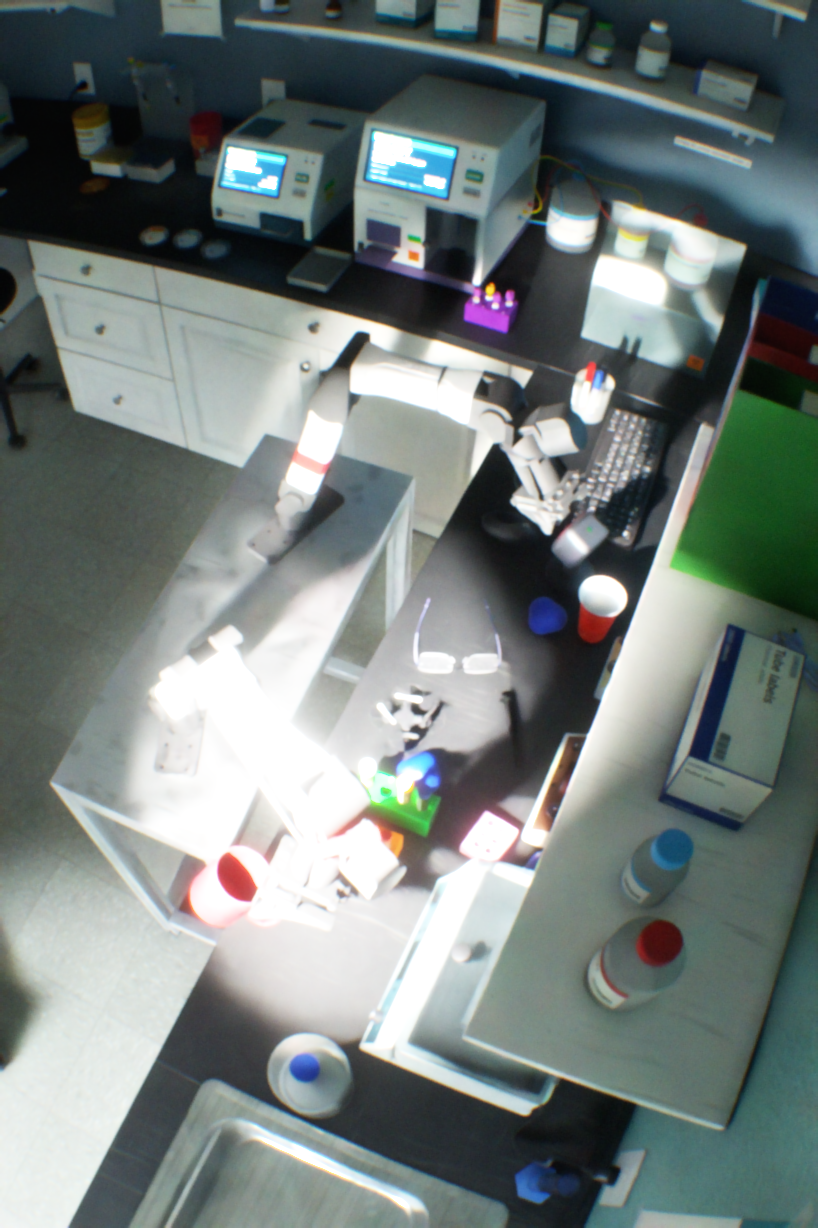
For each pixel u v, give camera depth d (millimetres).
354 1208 1292
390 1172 1167
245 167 2139
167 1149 1163
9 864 2272
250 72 2344
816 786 950
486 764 1521
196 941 2208
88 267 2374
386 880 1055
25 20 2372
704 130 2002
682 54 1853
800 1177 549
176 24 2260
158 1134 1174
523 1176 1165
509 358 2064
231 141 2118
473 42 1857
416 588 1697
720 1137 765
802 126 1870
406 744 1534
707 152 2049
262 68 2320
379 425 2466
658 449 1889
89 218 2335
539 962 844
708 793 882
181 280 2298
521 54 1828
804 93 1795
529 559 1744
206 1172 1243
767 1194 587
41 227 2316
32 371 3265
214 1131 1208
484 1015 815
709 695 878
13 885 2243
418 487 2607
